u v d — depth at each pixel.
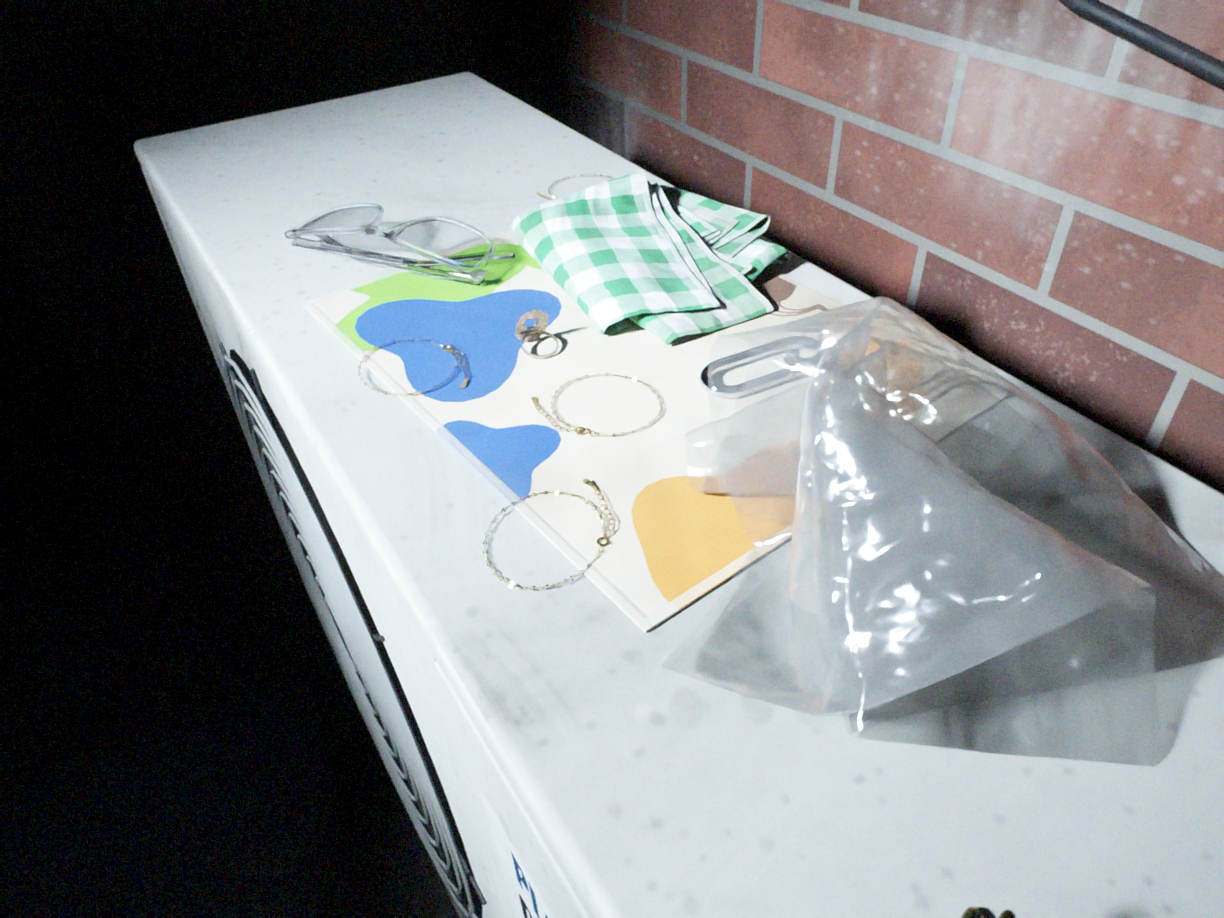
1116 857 0.243
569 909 0.271
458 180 0.619
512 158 0.648
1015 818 0.252
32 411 1.611
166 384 1.157
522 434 0.392
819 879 0.240
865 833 0.250
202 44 0.973
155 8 0.933
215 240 0.557
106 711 1.108
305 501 0.499
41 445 1.532
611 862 0.246
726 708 0.283
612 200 0.523
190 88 0.990
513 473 0.372
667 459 0.376
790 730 0.276
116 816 1.000
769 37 0.783
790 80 0.781
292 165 0.650
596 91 1.062
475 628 0.311
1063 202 0.604
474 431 0.395
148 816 0.999
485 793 0.338
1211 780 0.259
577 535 0.342
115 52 0.934
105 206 1.007
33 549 1.335
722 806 0.257
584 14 1.022
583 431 0.389
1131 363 0.606
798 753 0.270
